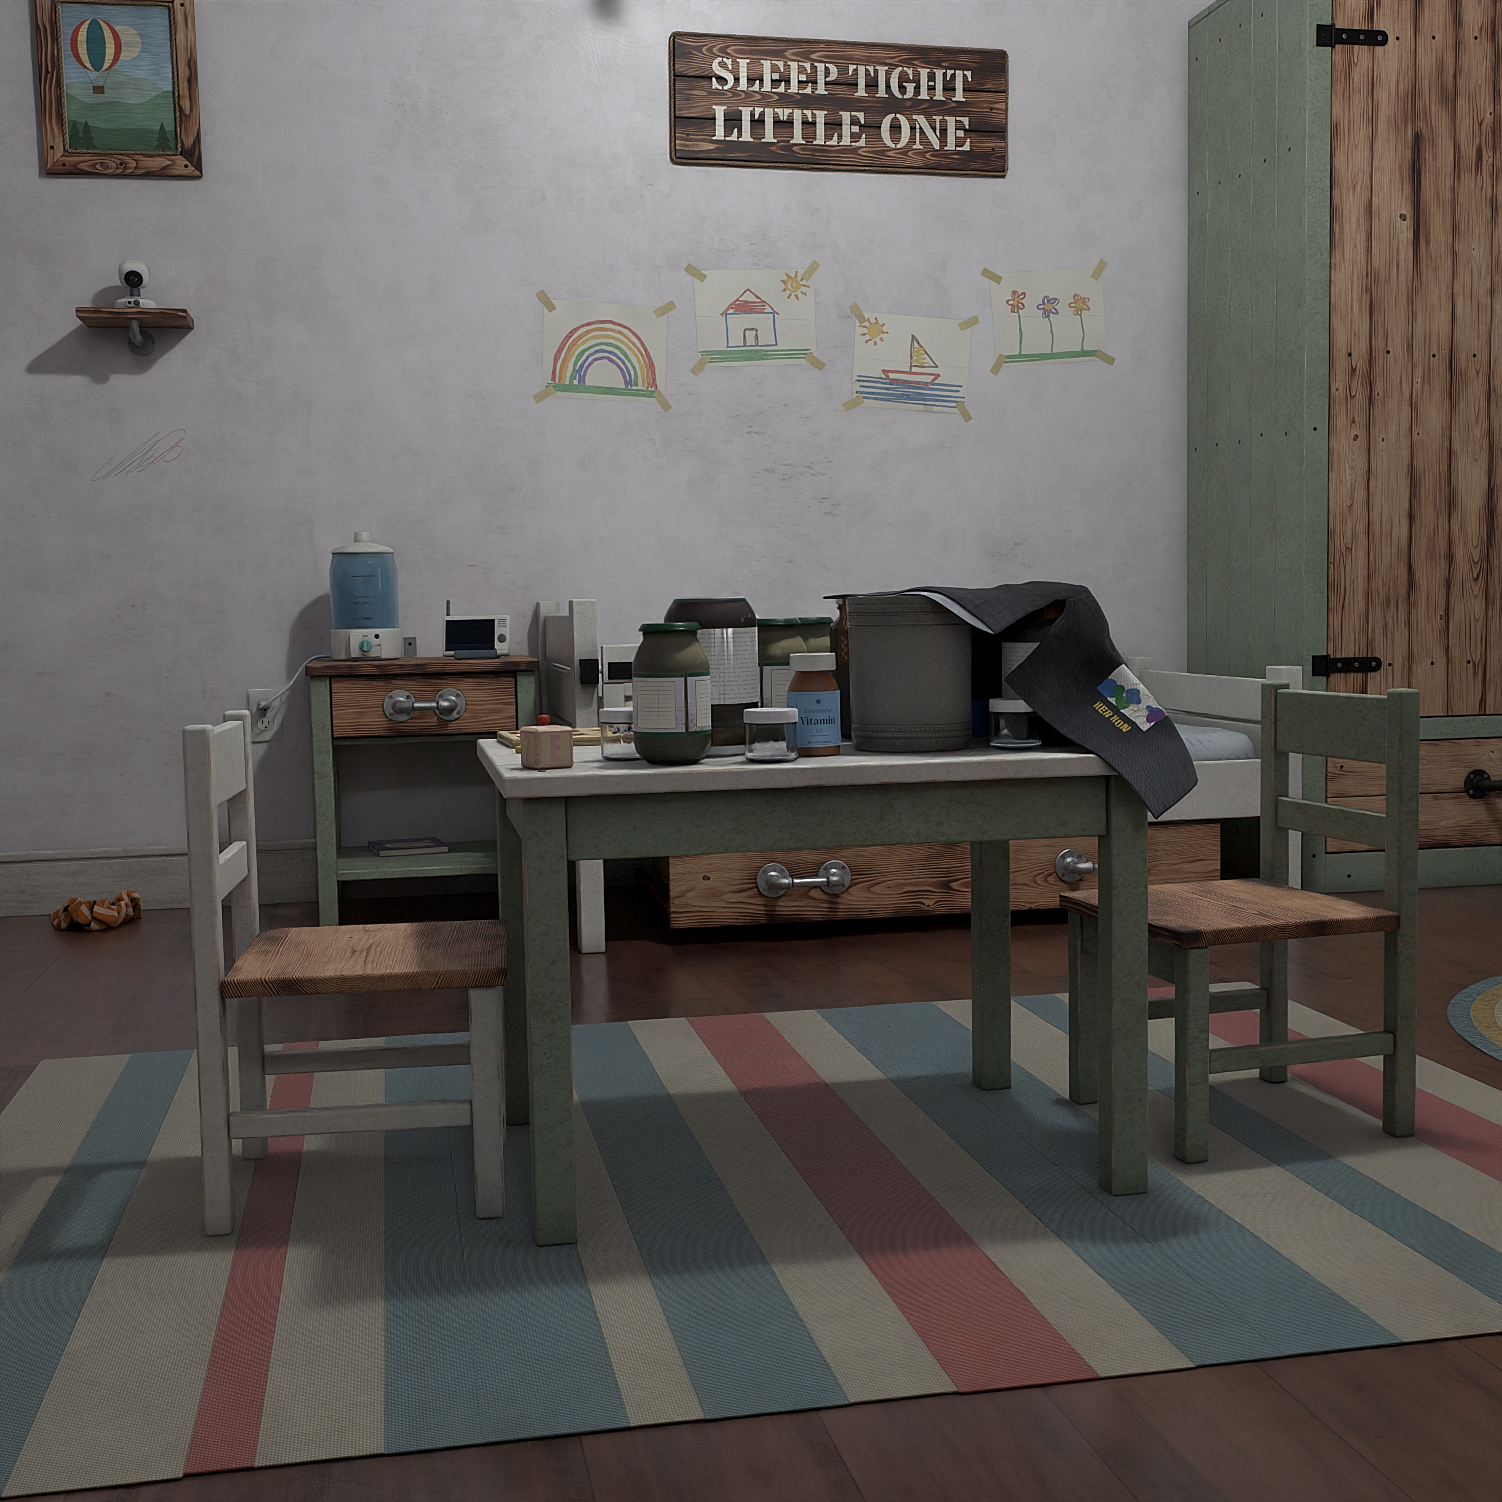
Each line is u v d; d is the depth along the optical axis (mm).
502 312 4042
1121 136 4297
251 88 3900
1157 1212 1896
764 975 3155
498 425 4060
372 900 4050
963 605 1917
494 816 4126
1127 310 4333
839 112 4140
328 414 3984
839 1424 1429
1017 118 4243
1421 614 3893
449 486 4049
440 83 3977
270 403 3958
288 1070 2134
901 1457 1372
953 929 3561
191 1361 1565
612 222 4075
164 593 3945
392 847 3907
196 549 3951
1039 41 4239
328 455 3991
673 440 4141
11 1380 1533
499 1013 2157
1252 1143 2129
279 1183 2046
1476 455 3890
